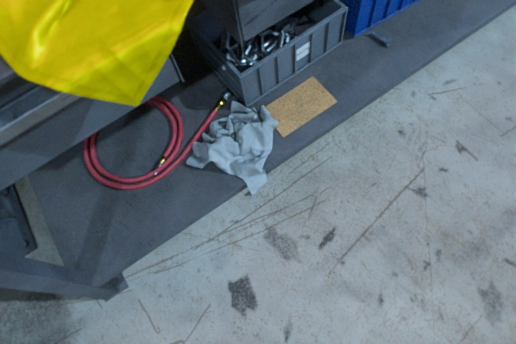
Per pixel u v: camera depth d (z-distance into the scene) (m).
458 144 1.217
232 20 0.551
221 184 1.063
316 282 1.090
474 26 1.192
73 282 0.903
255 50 1.184
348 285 1.076
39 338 1.114
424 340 0.994
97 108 0.508
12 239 1.251
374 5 1.130
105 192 1.095
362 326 1.027
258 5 0.536
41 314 1.143
